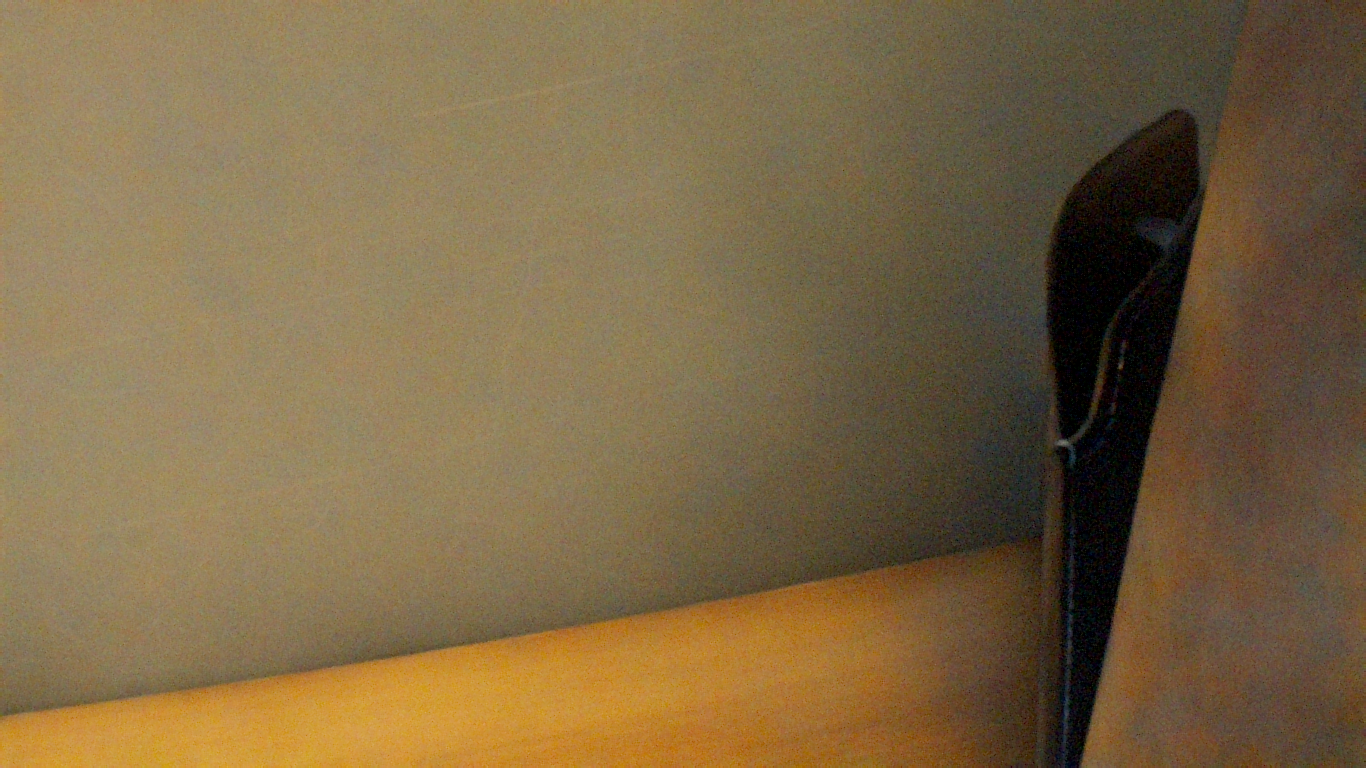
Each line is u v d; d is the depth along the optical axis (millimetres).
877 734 507
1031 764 489
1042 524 553
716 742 515
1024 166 516
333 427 537
